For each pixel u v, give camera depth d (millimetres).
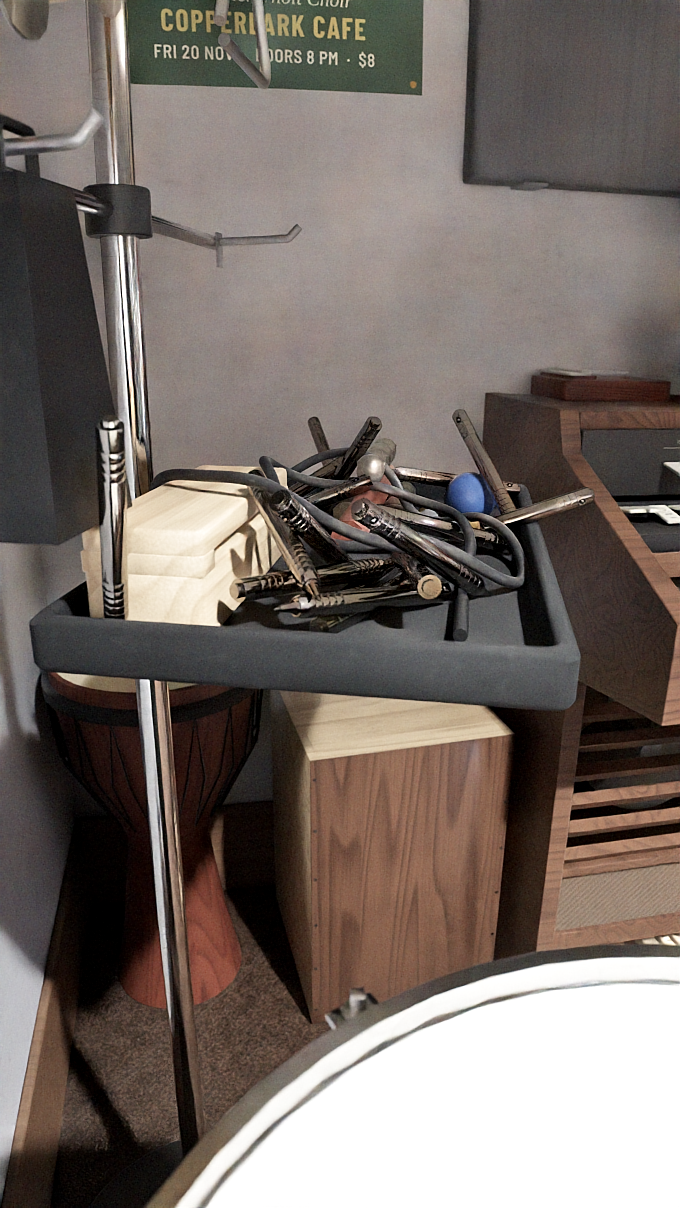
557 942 1209
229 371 1225
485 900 1223
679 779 1240
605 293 1298
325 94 1123
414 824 1139
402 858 1153
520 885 1234
